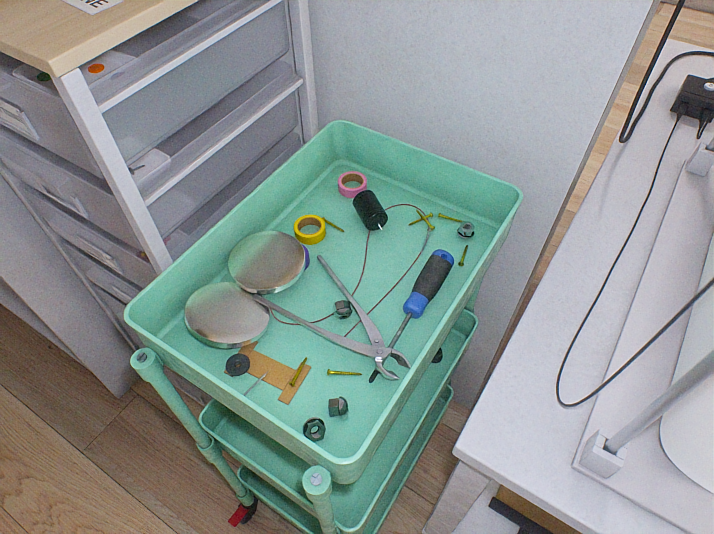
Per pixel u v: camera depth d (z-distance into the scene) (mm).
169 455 1200
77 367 1348
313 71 743
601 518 425
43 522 1112
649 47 2343
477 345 1042
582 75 553
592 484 441
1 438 1229
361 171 783
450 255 638
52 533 1098
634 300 553
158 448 1210
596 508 429
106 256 756
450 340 947
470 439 467
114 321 1094
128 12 469
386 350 567
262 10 608
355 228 709
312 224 713
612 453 418
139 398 1290
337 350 588
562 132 612
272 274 627
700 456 444
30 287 927
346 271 661
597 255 602
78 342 1087
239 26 587
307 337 600
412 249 683
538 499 440
